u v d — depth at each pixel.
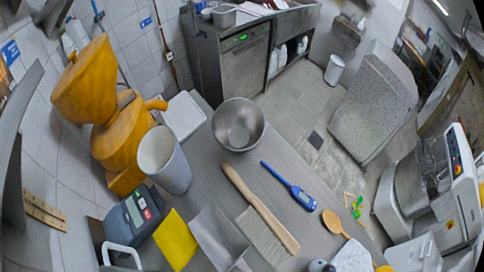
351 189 1.236
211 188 0.419
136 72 1.166
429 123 1.143
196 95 0.997
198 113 0.759
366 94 0.964
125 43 0.936
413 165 0.600
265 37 1.250
